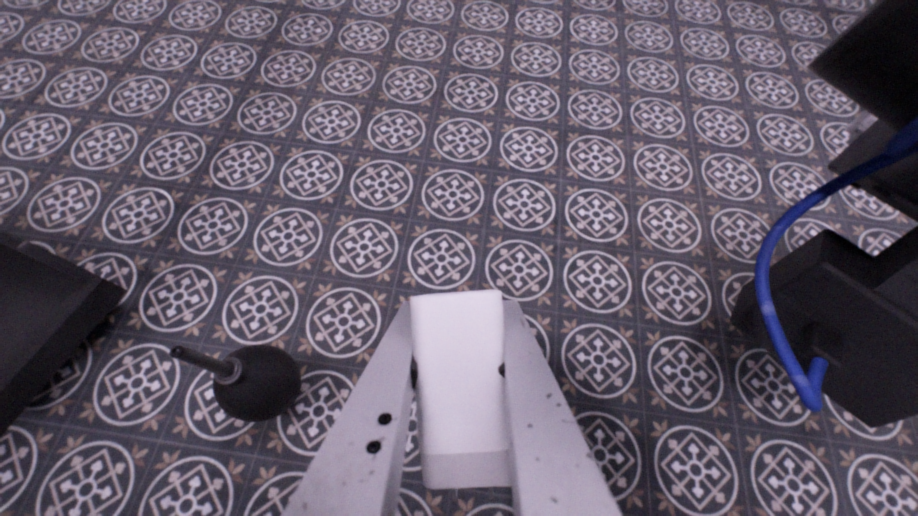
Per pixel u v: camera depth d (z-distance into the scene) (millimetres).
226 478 256
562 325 309
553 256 335
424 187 361
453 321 116
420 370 116
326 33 447
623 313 316
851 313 148
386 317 306
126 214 337
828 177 385
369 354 294
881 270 149
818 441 280
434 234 340
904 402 151
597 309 316
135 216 336
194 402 275
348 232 338
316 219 342
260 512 249
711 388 293
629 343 305
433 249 334
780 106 425
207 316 301
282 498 252
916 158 144
